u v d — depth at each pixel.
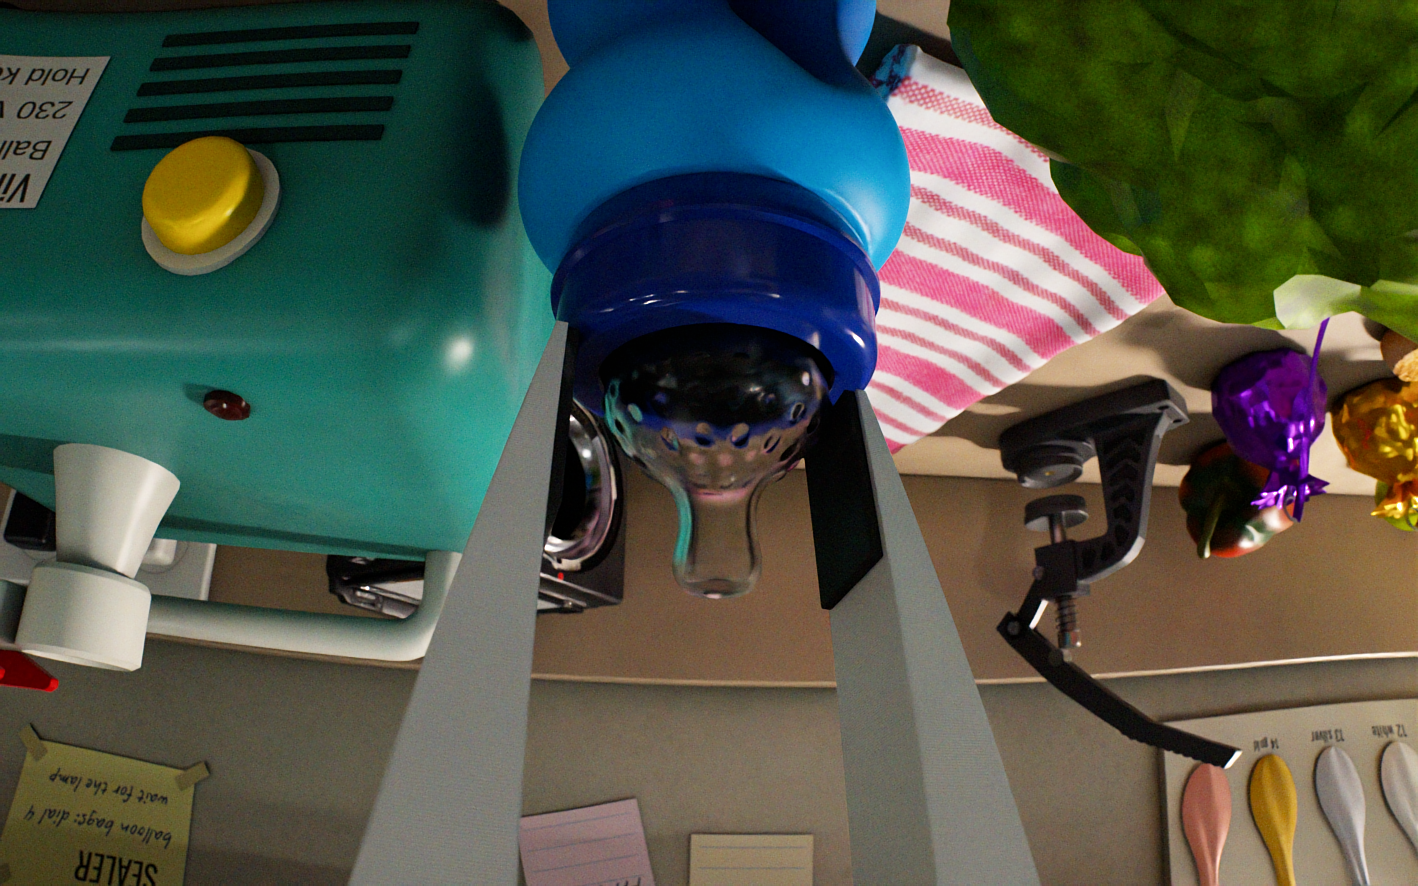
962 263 0.310
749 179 0.124
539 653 0.487
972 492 0.555
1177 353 0.390
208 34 0.175
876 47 0.228
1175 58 0.098
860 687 0.116
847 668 0.121
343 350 0.155
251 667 0.482
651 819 0.476
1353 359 0.382
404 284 0.155
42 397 0.160
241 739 0.464
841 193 0.131
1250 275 0.106
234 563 0.484
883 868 0.098
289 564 0.489
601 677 0.485
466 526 0.245
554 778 0.480
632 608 0.503
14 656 0.190
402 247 0.157
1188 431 0.480
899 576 0.115
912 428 0.432
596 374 0.137
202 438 0.182
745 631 0.504
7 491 0.480
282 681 0.481
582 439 0.417
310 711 0.477
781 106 0.121
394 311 0.154
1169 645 0.526
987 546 0.541
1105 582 0.539
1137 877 0.483
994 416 0.468
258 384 0.159
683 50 0.121
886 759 0.105
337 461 0.195
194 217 0.142
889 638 0.111
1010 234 0.290
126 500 0.192
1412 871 0.489
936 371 0.392
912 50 0.216
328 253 0.154
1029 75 0.111
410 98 0.171
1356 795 0.503
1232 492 0.475
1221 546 0.474
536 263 0.230
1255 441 0.379
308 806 0.454
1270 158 0.097
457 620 0.090
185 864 0.427
